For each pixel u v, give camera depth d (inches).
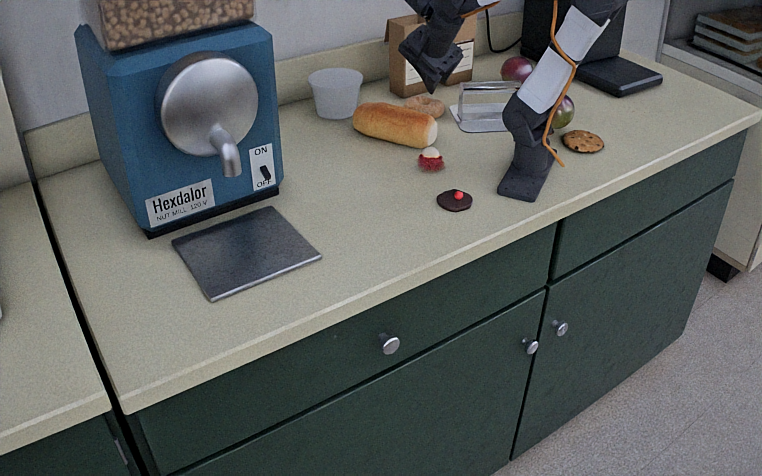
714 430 68.63
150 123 34.88
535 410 58.87
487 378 50.00
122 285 35.74
